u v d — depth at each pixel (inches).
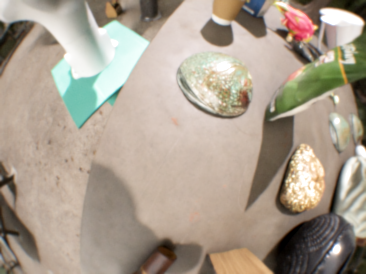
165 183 5.96
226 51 7.89
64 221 32.28
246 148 6.67
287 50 9.06
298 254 3.40
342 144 7.02
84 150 39.83
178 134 6.47
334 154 7.49
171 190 5.92
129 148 6.11
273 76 7.95
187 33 7.93
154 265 4.00
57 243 28.10
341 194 5.65
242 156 6.57
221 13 7.34
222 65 5.94
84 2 5.77
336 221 3.19
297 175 5.59
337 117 7.38
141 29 52.85
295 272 2.65
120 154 6.01
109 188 5.61
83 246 4.53
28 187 31.33
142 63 7.08
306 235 4.02
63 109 41.43
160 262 4.09
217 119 6.82
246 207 6.05
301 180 5.36
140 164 6.02
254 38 8.67
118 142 6.11
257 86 7.56
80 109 12.12
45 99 41.13
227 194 6.11
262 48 8.49
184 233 5.51
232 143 6.65
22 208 27.11
